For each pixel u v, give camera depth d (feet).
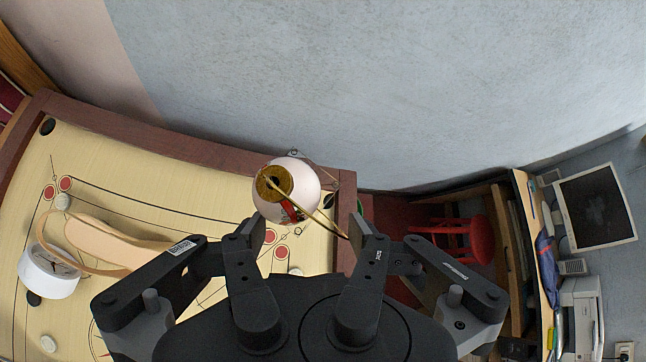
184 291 0.172
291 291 0.171
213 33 0.733
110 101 1.223
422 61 0.833
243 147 1.870
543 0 0.476
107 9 0.551
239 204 1.046
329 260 1.092
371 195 3.701
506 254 1.749
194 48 0.798
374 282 0.169
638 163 1.124
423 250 0.246
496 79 0.877
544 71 0.770
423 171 2.380
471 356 1.460
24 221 0.338
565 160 2.301
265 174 0.333
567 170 2.224
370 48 0.795
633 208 1.034
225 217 0.973
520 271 1.666
